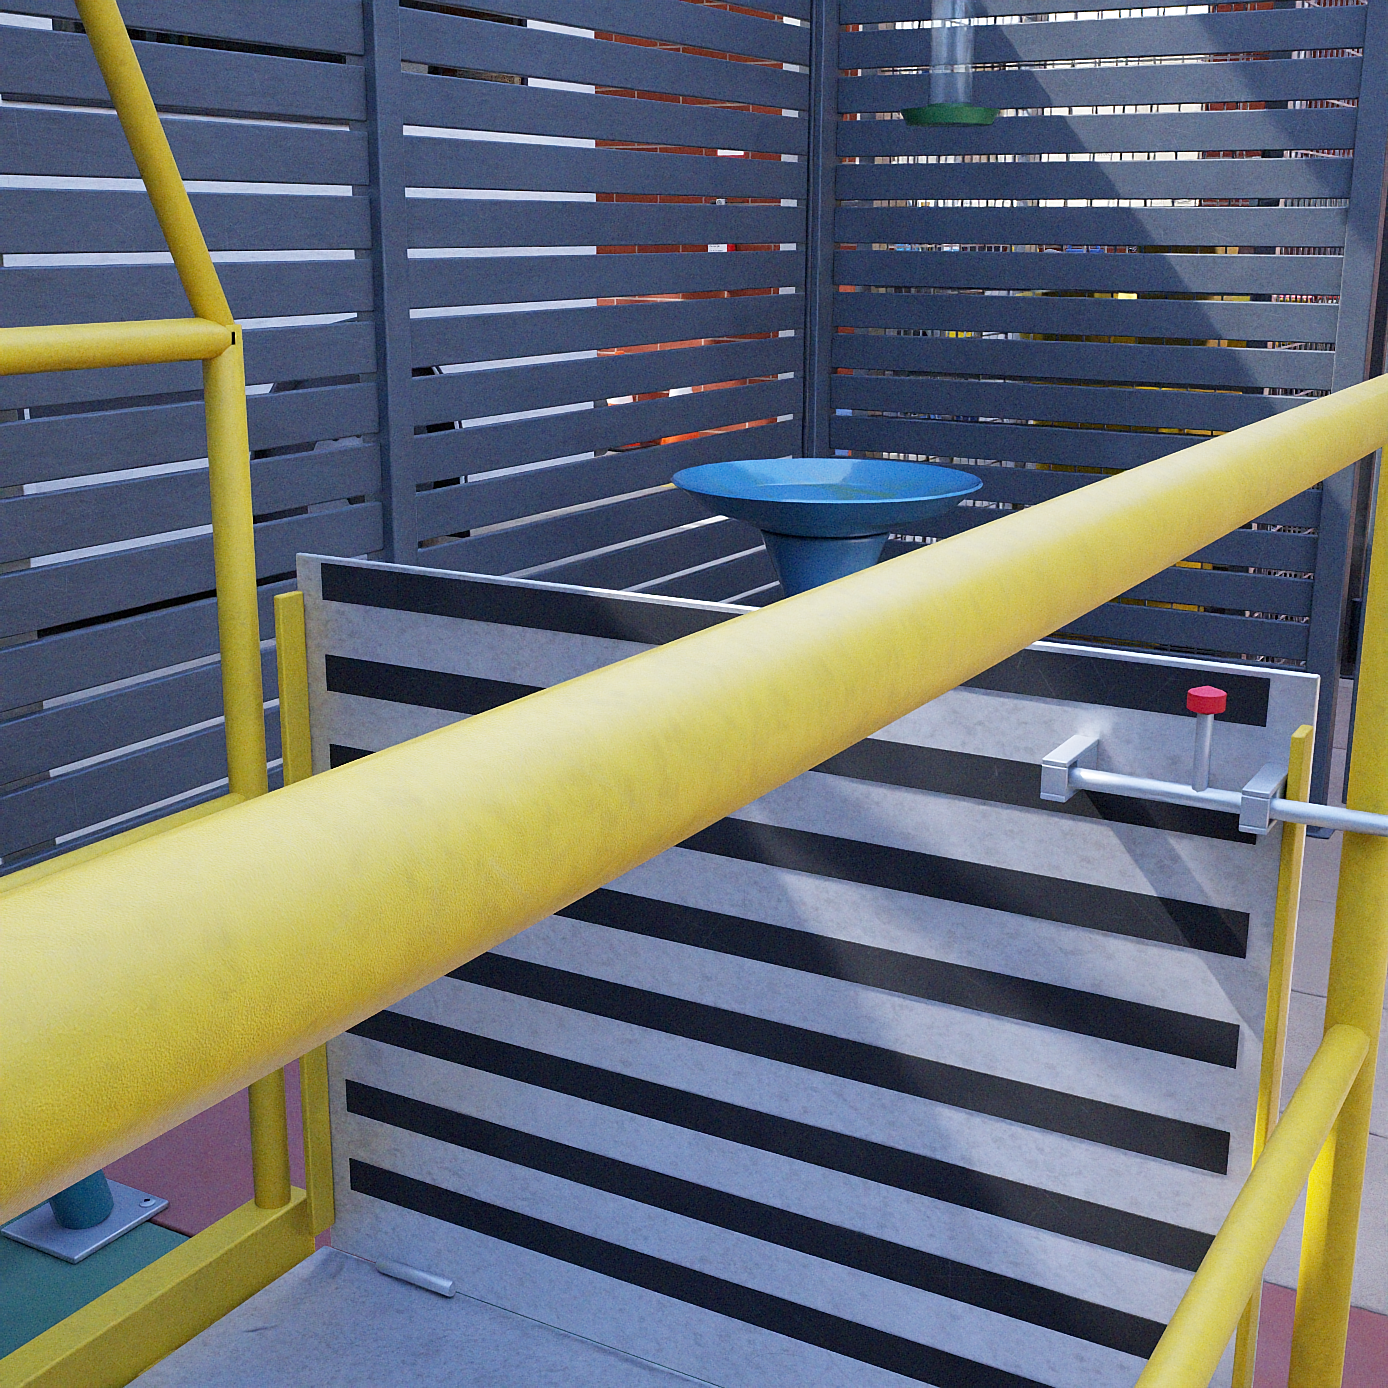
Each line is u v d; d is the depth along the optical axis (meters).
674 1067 1.368
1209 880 1.125
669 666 0.297
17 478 1.849
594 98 2.659
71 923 0.189
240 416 1.412
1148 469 0.537
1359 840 1.035
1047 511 0.458
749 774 0.302
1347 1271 1.102
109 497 1.957
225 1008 0.198
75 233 1.872
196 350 1.365
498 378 2.543
